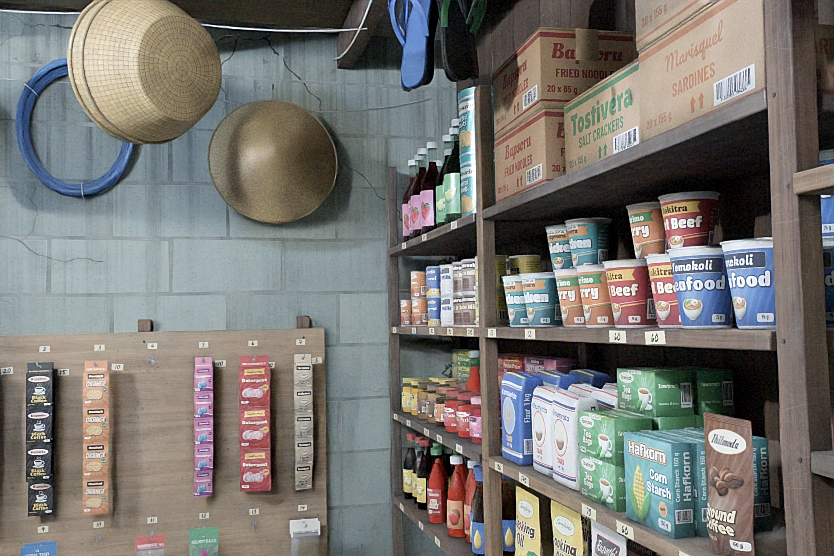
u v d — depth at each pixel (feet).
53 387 7.953
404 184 9.167
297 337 8.675
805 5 2.738
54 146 8.280
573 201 4.978
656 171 4.011
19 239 8.160
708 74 3.339
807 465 2.659
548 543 6.765
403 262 9.116
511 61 5.387
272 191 8.432
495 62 8.110
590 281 4.495
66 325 8.219
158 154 8.524
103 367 7.941
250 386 8.263
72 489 8.057
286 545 8.538
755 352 4.272
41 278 8.184
